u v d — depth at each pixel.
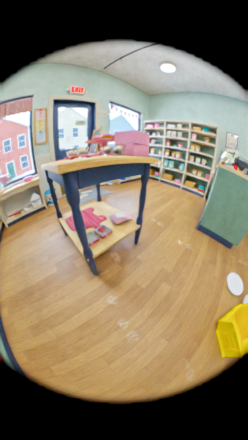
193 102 1.185
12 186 1.188
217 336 0.233
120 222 0.872
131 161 0.470
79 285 0.698
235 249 0.878
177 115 1.778
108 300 0.620
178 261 0.874
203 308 0.474
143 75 0.825
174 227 1.284
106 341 0.374
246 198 0.590
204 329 0.332
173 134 2.044
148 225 1.314
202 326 0.358
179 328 0.402
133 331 0.434
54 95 0.734
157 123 2.264
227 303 0.421
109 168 0.454
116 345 0.352
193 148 1.886
